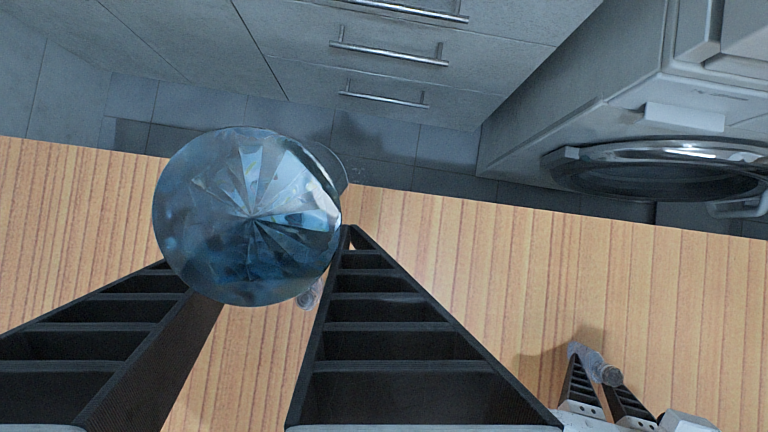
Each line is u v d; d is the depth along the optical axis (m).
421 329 0.069
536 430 0.050
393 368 0.061
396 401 0.064
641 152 0.693
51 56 1.024
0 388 0.063
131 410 0.061
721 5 0.409
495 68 0.778
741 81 0.460
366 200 0.449
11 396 0.064
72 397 0.064
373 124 1.290
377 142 1.287
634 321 0.458
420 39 0.712
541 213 0.459
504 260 0.454
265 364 0.432
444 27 0.665
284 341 0.435
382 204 0.450
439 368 0.061
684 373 0.457
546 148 0.849
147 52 0.970
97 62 1.098
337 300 0.078
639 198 1.019
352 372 0.060
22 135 0.977
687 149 0.656
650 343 0.457
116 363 0.062
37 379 0.062
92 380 0.062
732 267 0.468
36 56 0.981
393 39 0.727
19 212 0.428
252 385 0.430
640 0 0.530
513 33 0.649
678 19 0.451
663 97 0.526
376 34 0.718
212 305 0.089
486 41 0.685
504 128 1.046
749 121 0.560
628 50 0.539
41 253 0.426
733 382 0.460
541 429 0.050
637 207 1.322
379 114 1.175
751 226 1.340
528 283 0.454
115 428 0.058
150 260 0.432
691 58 0.441
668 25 0.466
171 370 0.072
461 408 0.065
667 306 0.461
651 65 0.486
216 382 0.428
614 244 0.462
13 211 0.427
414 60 0.708
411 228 0.450
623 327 0.457
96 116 1.215
